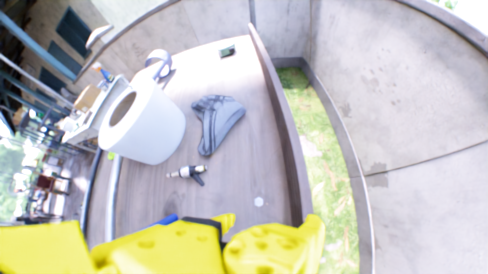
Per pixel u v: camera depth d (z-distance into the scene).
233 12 0.808
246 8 0.773
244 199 0.160
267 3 0.718
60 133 0.877
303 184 0.110
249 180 0.170
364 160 0.587
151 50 1.047
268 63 0.202
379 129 0.453
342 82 0.708
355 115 0.643
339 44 0.602
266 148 0.185
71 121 0.658
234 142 0.200
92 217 0.185
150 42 0.955
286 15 0.804
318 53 0.902
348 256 0.491
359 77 0.530
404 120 0.289
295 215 0.119
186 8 0.724
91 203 0.204
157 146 0.176
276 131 0.194
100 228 0.168
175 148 0.214
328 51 0.753
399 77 0.269
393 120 0.353
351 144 0.714
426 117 0.180
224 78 0.280
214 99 0.216
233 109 0.200
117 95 0.790
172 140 0.200
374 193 0.481
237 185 0.170
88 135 0.642
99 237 0.158
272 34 1.013
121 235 0.157
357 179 0.645
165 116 0.174
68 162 1.897
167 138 0.187
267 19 0.864
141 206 0.180
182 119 0.228
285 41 1.075
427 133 0.181
